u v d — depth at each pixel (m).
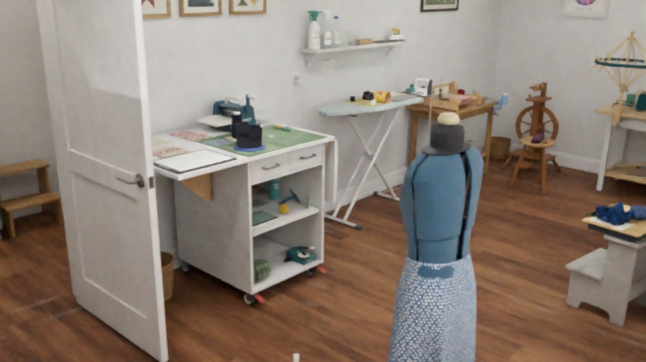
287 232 4.066
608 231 3.357
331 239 4.520
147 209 2.790
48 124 4.870
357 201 5.300
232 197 3.420
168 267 3.554
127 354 3.112
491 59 6.544
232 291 3.752
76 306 3.557
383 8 5.038
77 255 3.419
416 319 1.962
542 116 6.103
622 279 3.361
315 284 3.852
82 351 3.132
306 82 4.570
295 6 4.323
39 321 3.398
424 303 1.946
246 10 3.998
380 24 5.055
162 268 3.519
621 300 3.388
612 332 3.369
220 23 3.888
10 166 4.628
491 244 4.472
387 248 4.382
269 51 4.238
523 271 4.063
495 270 4.071
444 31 5.769
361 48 4.946
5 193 4.743
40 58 4.713
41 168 4.744
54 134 3.376
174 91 3.749
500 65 6.623
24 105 4.703
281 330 3.344
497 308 3.599
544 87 5.912
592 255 3.714
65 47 3.000
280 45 4.300
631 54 5.729
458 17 5.893
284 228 4.078
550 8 6.134
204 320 3.430
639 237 3.299
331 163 3.761
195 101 3.879
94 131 2.990
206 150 3.319
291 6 4.296
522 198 5.430
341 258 4.215
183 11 3.647
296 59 4.443
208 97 3.945
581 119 6.170
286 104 4.469
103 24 2.715
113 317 3.283
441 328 1.961
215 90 3.974
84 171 3.133
